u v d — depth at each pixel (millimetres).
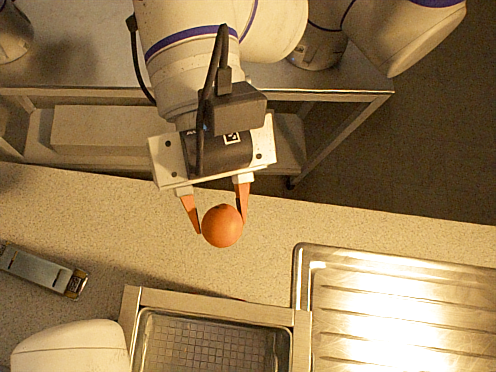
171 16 245
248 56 361
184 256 565
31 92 848
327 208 588
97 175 604
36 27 859
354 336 534
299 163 1351
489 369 523
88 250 568
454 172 1579
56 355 215
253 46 339
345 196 1546
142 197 593
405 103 1678
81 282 543
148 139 277
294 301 542
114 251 567
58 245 570
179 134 280
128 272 558
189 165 269
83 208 587
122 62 831
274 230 578
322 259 562
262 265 562
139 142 1263
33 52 838
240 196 328
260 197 594
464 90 1699
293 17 346
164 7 245
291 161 1353
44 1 882
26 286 551
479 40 1782
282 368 349
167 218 583
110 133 1273
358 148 1611
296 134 1386
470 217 1520
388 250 569
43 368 211
